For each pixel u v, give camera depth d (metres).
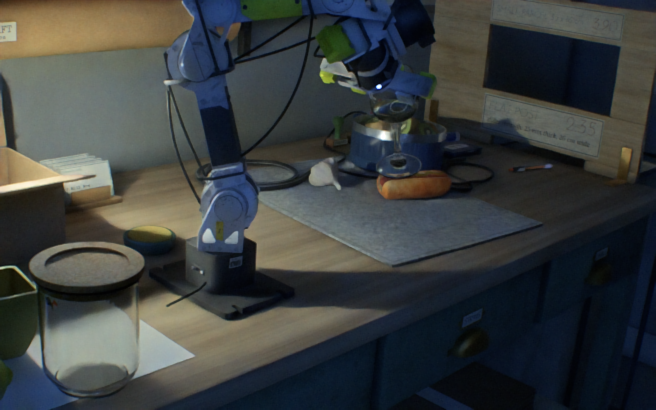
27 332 0.913
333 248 1.338
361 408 1.193
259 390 0.995
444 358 1.295
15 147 1.488
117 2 1.395
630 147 1.832
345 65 1.082
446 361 1.302
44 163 1.454
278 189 1.598
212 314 1.082
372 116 1.898
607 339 1.900
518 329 1.458
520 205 1.628
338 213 1.493
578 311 2.092
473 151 1.961
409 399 1.941
